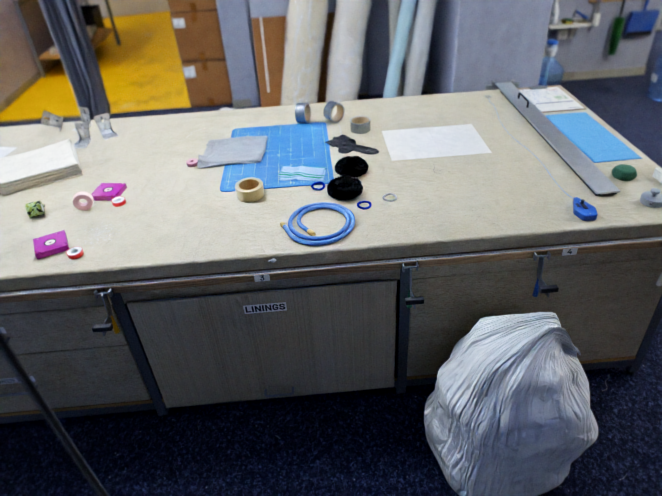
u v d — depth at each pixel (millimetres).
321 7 4218
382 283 1812
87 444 2108
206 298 1795
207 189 2056
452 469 1757
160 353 1934
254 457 2025
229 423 2154
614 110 4476
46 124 2624
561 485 1876
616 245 1740
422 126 2431
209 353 1954
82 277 1688
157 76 5838
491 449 1652
